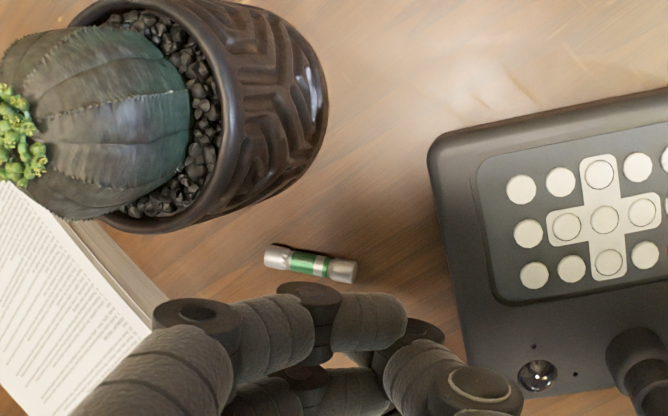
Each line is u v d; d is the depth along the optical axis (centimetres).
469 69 22.1
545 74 21.2
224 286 29.2
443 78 22.6
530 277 20.7
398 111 23.6
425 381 13.1
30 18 28.0
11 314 31.8
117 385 7.6
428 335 15.7
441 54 22.3
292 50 21.8
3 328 32.7
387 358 15.3
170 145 15.5
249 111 17.2
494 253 21.1
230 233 28.0
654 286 19.3
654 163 18.1
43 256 28.9
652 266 19.2
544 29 20.7
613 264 19.5
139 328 28.0
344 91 24.0
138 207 18.2
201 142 16.6
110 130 12.9
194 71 16.0
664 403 15.5
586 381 21.4
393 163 24.3
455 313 25.6
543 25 20.6
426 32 22.2
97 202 14.1
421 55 22.5
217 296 29.5
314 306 13.6
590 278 20.2
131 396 7.2
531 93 21.6
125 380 7.8
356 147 24.6
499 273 21.2
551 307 20.9
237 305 12.4
